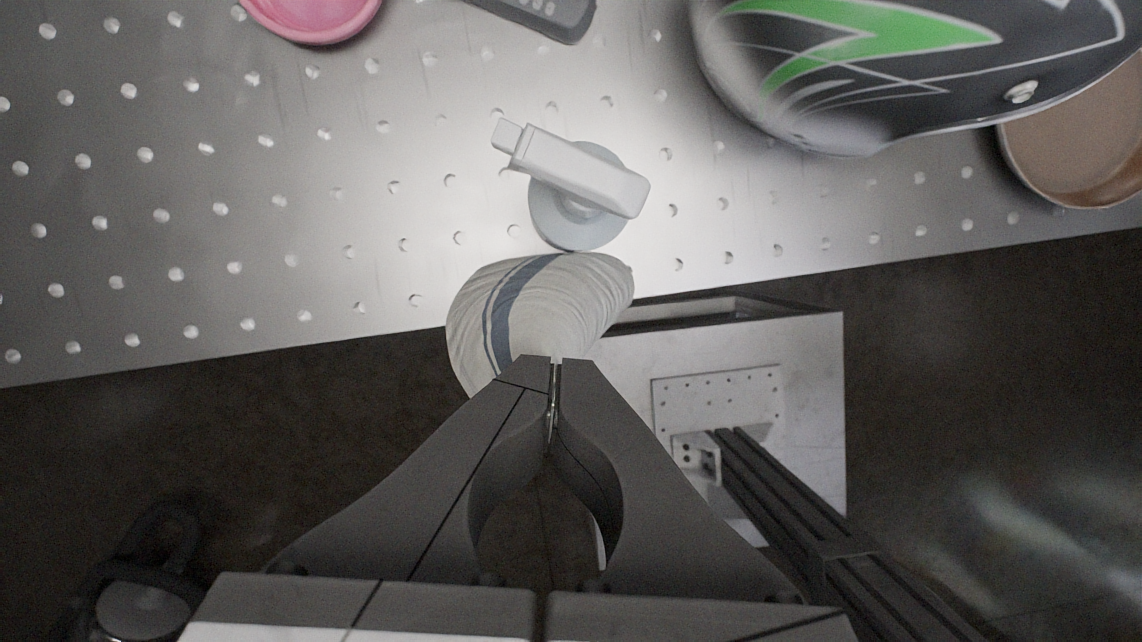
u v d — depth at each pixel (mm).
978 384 1331
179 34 391
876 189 460
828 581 438
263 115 405
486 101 419
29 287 407
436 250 432
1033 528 1412
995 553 1413
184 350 425
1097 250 1307
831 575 431
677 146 438
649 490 90
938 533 1386
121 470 1161
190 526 1020
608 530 100
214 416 1162
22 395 1118
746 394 759
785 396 776
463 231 432
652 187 442
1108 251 1310
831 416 788
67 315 413
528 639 59
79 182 400
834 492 807
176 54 393
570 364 122
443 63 412
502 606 61
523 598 62
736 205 451
